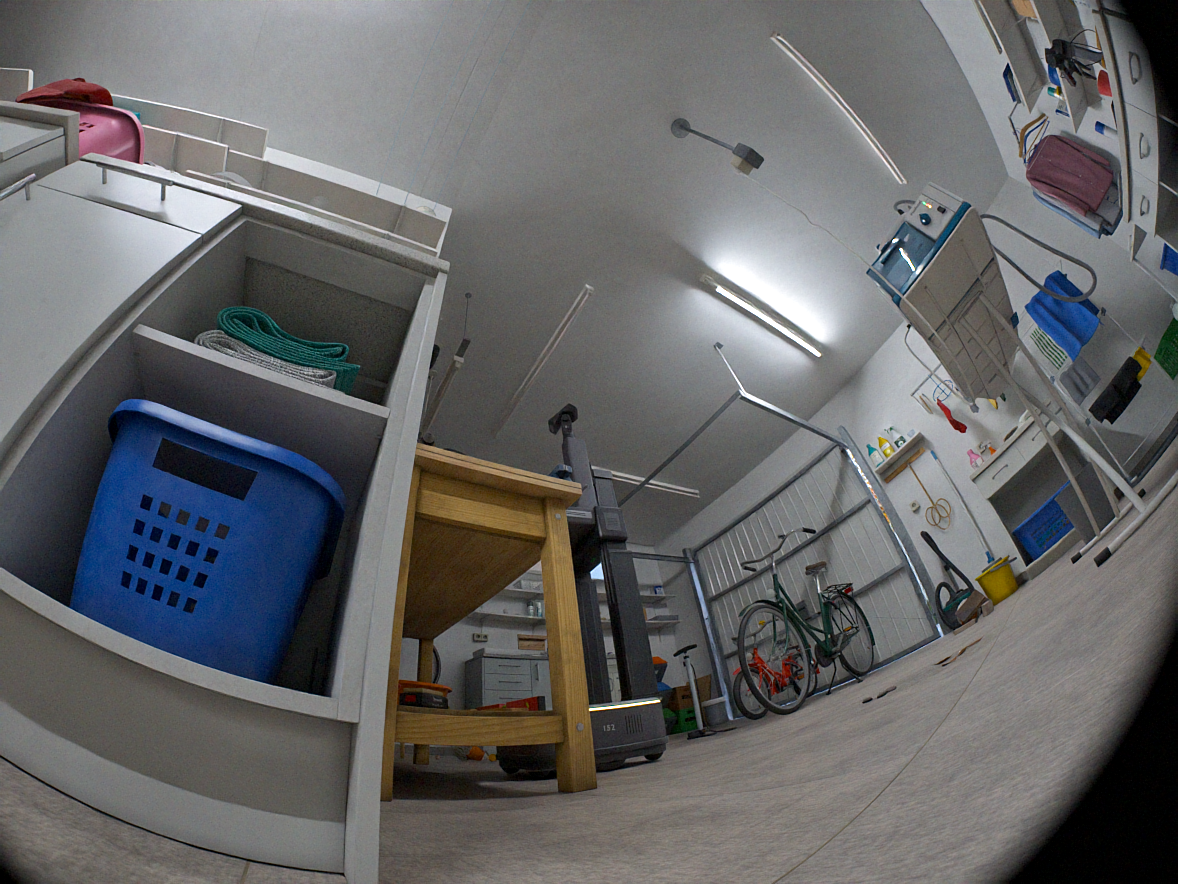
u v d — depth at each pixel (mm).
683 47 1690
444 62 1758
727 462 4086
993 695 191
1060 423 551
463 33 1661
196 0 1291
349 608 344
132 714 181
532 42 1705
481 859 238
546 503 1261
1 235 317
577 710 799
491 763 1740
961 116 1609
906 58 1466
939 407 2391
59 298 334
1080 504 559
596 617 1756
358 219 1392
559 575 1082
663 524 4899
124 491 303
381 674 276
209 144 1201
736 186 2211
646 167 2159
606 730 1058
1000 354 954
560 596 1032
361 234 747
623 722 1089
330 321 846
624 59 1757
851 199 2196
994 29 712
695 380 3271
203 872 96
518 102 1919
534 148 2090
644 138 2046
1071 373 1202
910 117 1729
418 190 2221
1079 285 1213
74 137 494
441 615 1699
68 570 303
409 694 780
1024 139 1086
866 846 90
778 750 580
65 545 301
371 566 360
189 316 565
